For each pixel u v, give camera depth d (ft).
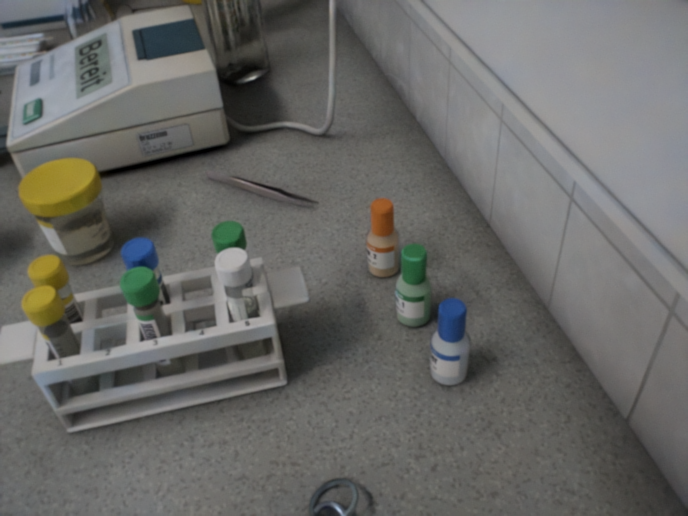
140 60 2.034
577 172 0.942
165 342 1.281
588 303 1.359
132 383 1.453
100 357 1.263
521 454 1.279
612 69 0.808
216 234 1.302
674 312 1.087
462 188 1.923
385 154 2.080
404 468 1.274
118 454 1.337
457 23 1.242
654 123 0.754
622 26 0.771
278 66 2.585
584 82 0.874
